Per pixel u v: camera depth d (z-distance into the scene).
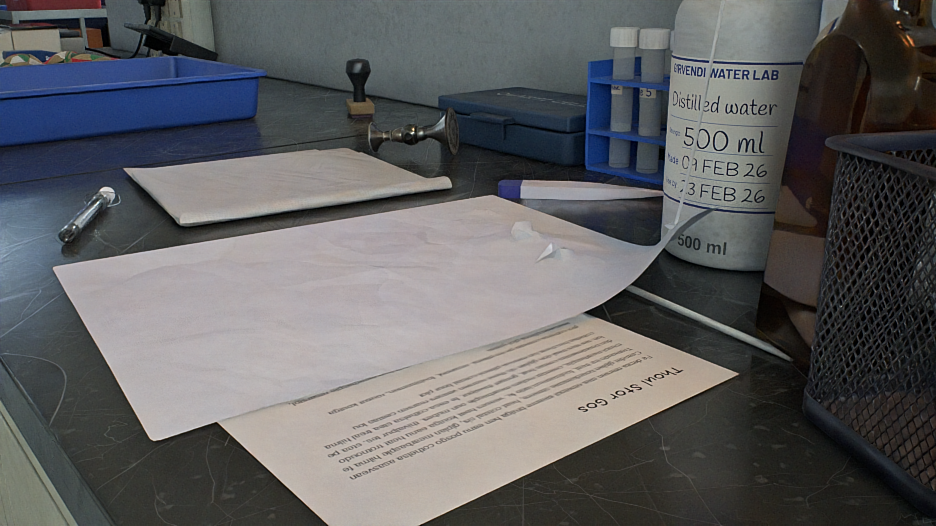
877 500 0.249
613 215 0.543
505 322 0.374
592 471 0.264
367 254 0.467
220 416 0.296
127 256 0.470
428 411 0.300
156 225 0.531
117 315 0.386
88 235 0.511
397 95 1.041
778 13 0.395
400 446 0.278
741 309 0.390
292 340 0.358
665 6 0.710
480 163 0.696
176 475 0.264
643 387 0.316
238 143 0.788
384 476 0.261
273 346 0.352
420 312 0.386
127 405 0.308
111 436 0.287
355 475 0.262
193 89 0.867
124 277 0.437
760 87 0.405
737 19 0.401
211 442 0.283
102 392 0.318
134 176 0.643
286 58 1.242
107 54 1.647
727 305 0.395
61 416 0.301
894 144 0.276
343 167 0.665
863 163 0.255
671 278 0.430
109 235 0.511
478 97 0.773
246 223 0.533
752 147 0.415
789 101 0.407
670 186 0.453
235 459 0.273
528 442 0.280
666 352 0.345
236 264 0.454
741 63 0.405
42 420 0.301
